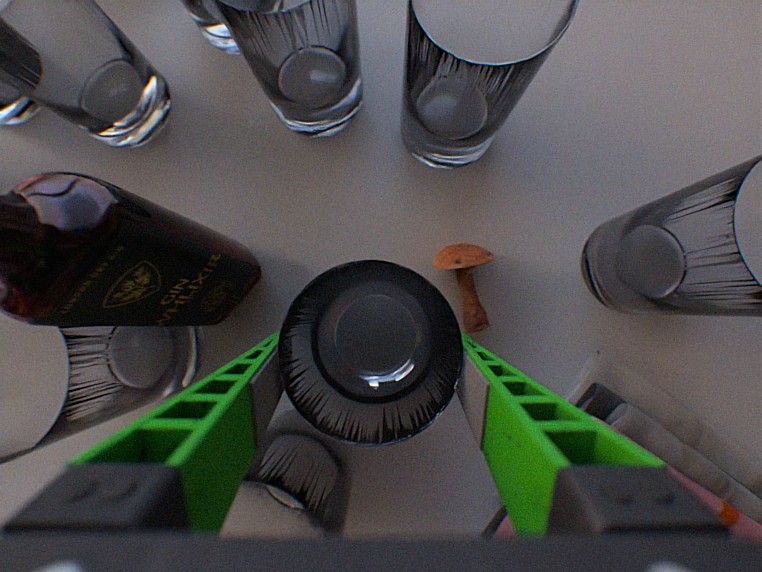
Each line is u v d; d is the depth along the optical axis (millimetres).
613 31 231
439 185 226
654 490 56
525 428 75
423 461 213
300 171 230
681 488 57
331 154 230
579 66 230
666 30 230
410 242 224
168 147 234
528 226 222
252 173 231
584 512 54
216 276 170
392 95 232
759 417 208
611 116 226
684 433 201
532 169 225
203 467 70
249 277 202
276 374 121
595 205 222
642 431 189
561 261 220
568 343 216
